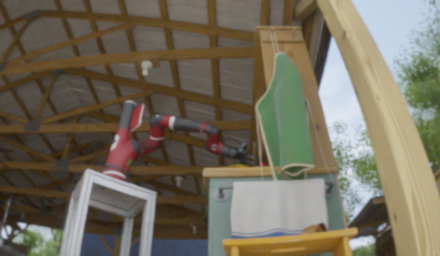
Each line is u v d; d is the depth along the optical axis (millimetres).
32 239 41006
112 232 7864
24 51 4668
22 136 6084
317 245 913
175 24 3591
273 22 3292
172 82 4611
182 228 7977
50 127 4265
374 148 1106
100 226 8007
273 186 1270
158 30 3910
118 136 1764
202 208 7954
